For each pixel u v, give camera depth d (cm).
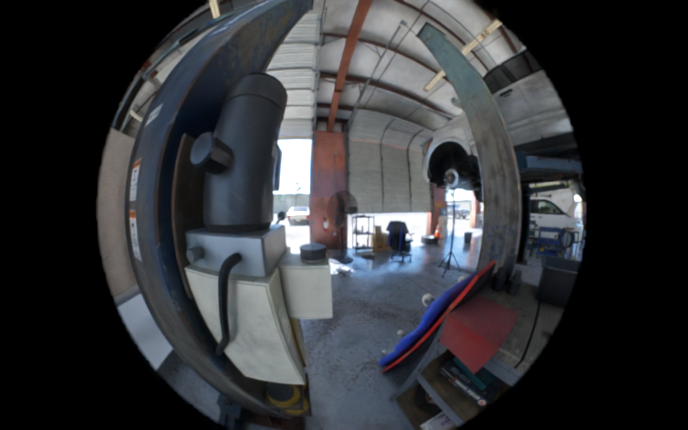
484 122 50.2
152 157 6.5
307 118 349.9
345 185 426.4
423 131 378.0
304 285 23.2
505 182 44.8
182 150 11.9
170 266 9.5
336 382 46.4
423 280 195.1
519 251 125.1
